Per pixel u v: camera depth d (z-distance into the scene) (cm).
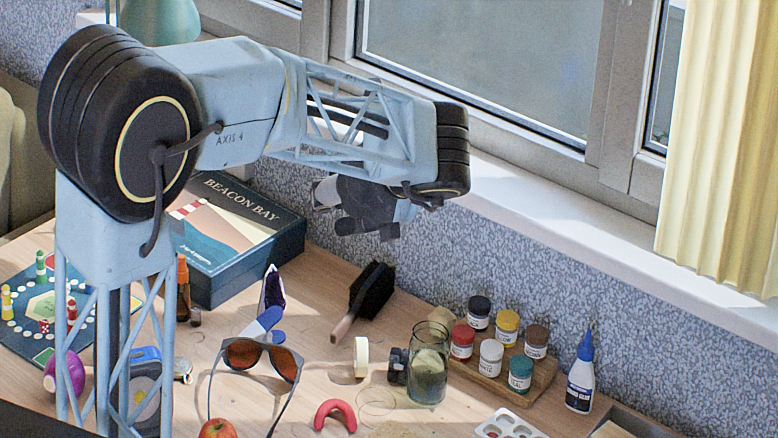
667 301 188.8
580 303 206.0
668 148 182.3
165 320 109.8
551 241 199.1
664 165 196.6
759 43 167.6
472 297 211.1
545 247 207.2
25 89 271.0
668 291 188.1
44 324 203.9
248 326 207.8
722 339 191.0
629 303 199.9
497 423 194.4
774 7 166.8
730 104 173.9
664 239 187.0
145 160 99.0
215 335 209.8
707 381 194.6
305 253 234.4
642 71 193.2
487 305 209.4
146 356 181.1
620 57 194.9
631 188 200.2
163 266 106.2
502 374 206.3
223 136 107.2
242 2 242.4
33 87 273.1
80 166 98.0
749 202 177.5
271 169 242.3
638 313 199.3
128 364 117.9
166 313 109.4
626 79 195.4
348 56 233.9
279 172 240.9
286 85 111.9
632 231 200.3
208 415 189.8
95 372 112.4
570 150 210.6
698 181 181.1
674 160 181.6
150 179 100.2
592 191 207.6
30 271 219.8
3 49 287.6
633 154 198.6
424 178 131.8
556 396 203.9
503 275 214.3
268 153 117.5
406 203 148.7
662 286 188.6
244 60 108.9
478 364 208.1
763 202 175.4
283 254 229.3
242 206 233.7
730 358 191.0
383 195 147.1
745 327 181.4
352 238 234.0
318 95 120.8
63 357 111.2
